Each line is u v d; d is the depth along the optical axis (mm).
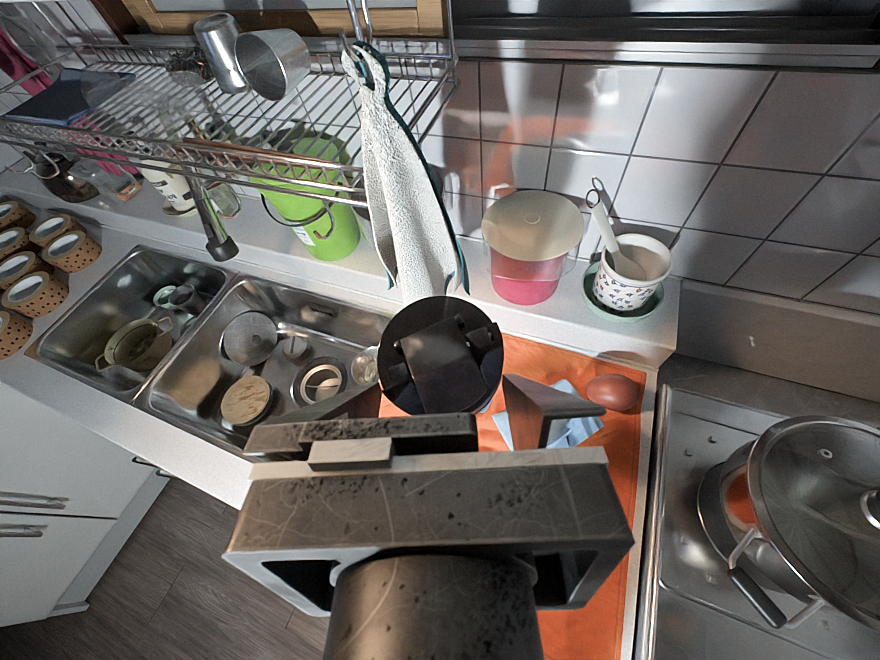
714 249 549
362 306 763
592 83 427
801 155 410
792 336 606
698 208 505
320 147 609
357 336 897
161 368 743
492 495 89
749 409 547
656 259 543
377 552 85
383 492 92
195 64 505
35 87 723
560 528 82
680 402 567
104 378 914
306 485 95
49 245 945
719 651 414
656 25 413
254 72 472
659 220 542
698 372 734
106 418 698
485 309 656
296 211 615
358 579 86
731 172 451
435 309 213
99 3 596
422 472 95
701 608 436
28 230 1085
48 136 490
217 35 449
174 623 1215
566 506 86
